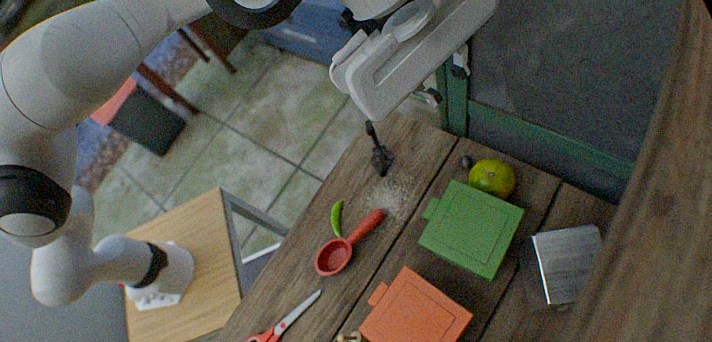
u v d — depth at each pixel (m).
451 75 0.609
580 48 0.408
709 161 0.103
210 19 1.944
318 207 0.709
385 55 0.349
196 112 2.203
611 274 0.102
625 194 0.124
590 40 0.389
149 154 2.203
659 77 0.364
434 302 0.491
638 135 0.463
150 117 1.966
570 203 0.571
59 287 0.561
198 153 2.068
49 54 0.270
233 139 2.028
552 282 0.422
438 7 0.342
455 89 0.639
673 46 0.140
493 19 0.456
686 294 0.092
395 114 0.744
